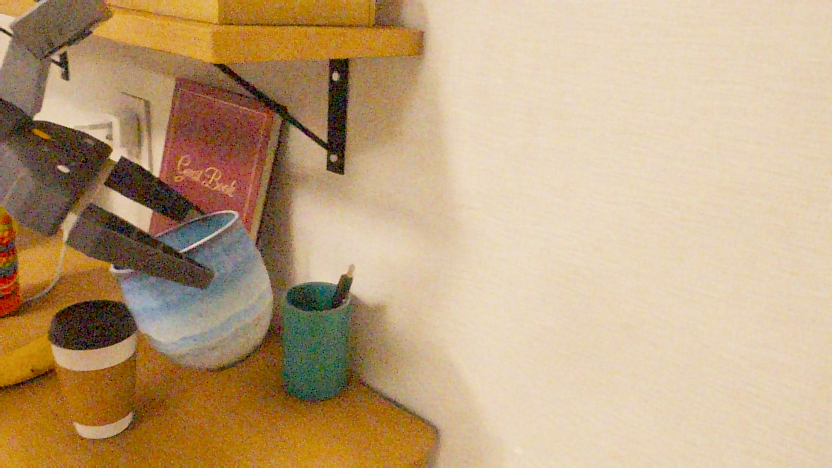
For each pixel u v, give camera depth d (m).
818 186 0.370
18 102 0.370
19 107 0.371
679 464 0.464
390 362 0.646
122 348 0.532
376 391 0.670
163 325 0.402
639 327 0.461
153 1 0.473
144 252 0.361
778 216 0.387
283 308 0.609
